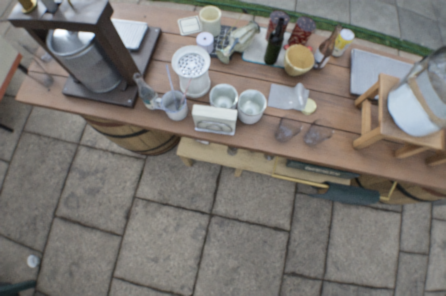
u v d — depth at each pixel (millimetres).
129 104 887
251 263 1644
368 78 937
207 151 1450
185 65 820
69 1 567
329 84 954
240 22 1036
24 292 1540
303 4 2293
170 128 894
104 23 599
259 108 892
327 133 895
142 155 1850
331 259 1651
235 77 957
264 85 949
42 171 1804
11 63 1659
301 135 892
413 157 872
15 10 588
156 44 985
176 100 915
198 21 1033
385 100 722
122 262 1632
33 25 602
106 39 647
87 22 566
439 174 854
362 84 953
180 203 1753
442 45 2214
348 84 956
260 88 945
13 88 2015
